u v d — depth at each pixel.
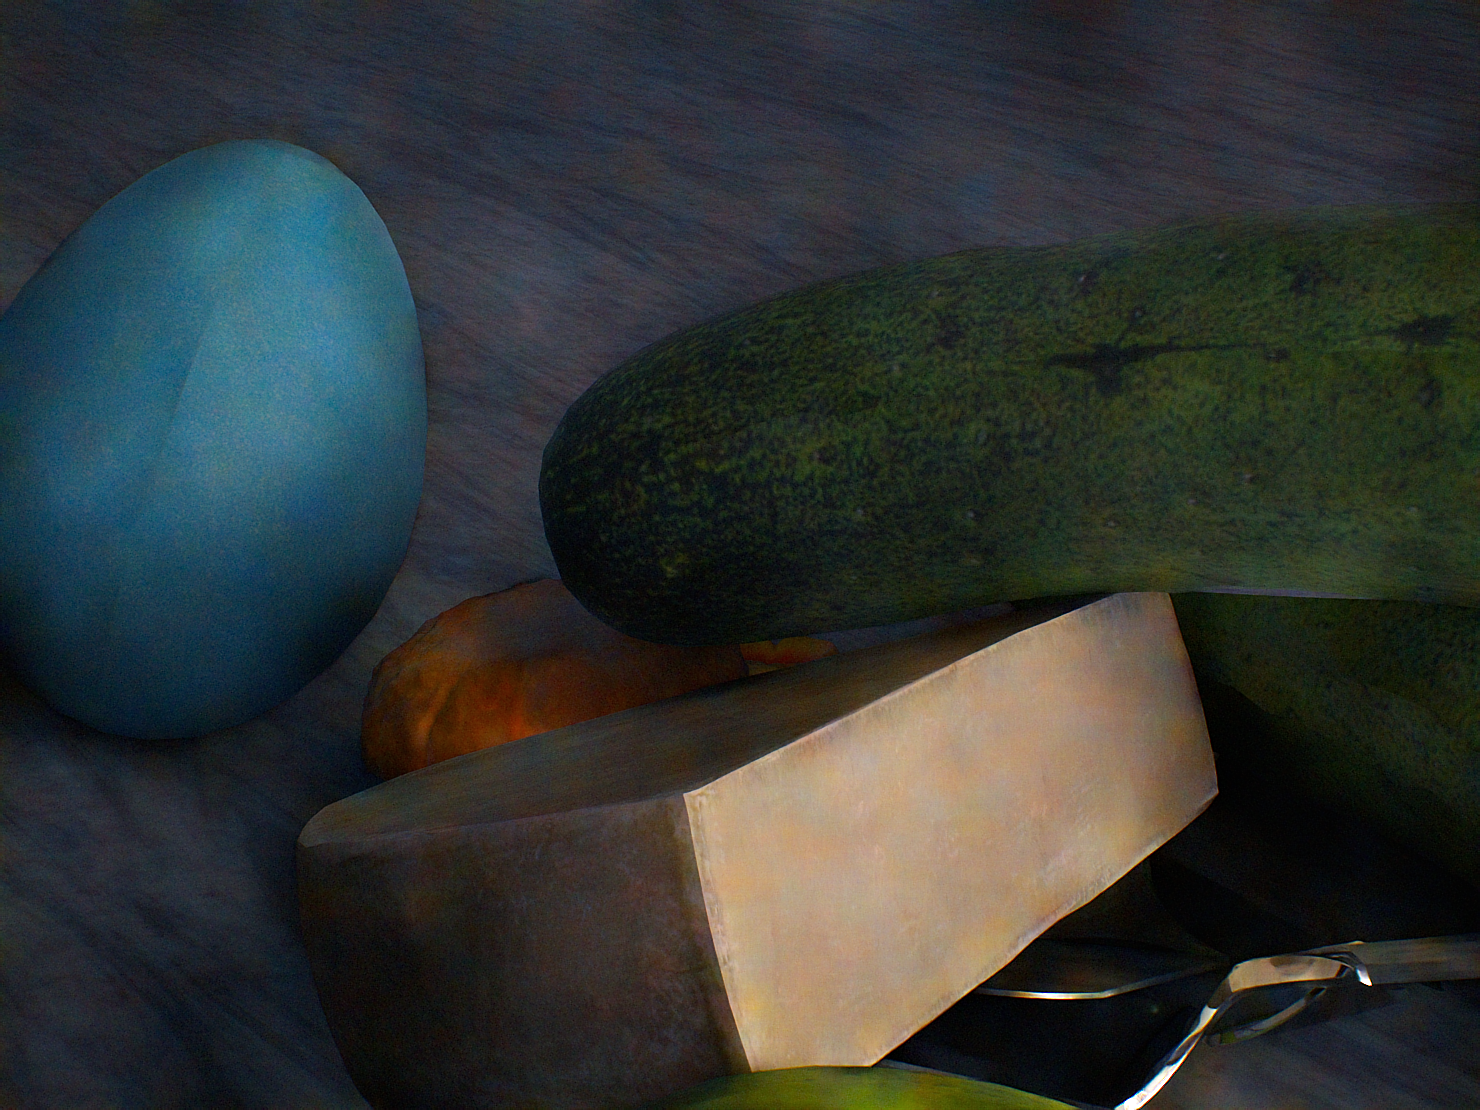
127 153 0.772
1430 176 0.782
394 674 0.401
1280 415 0.338
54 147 0.776
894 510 0.352
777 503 0.356
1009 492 0.348
